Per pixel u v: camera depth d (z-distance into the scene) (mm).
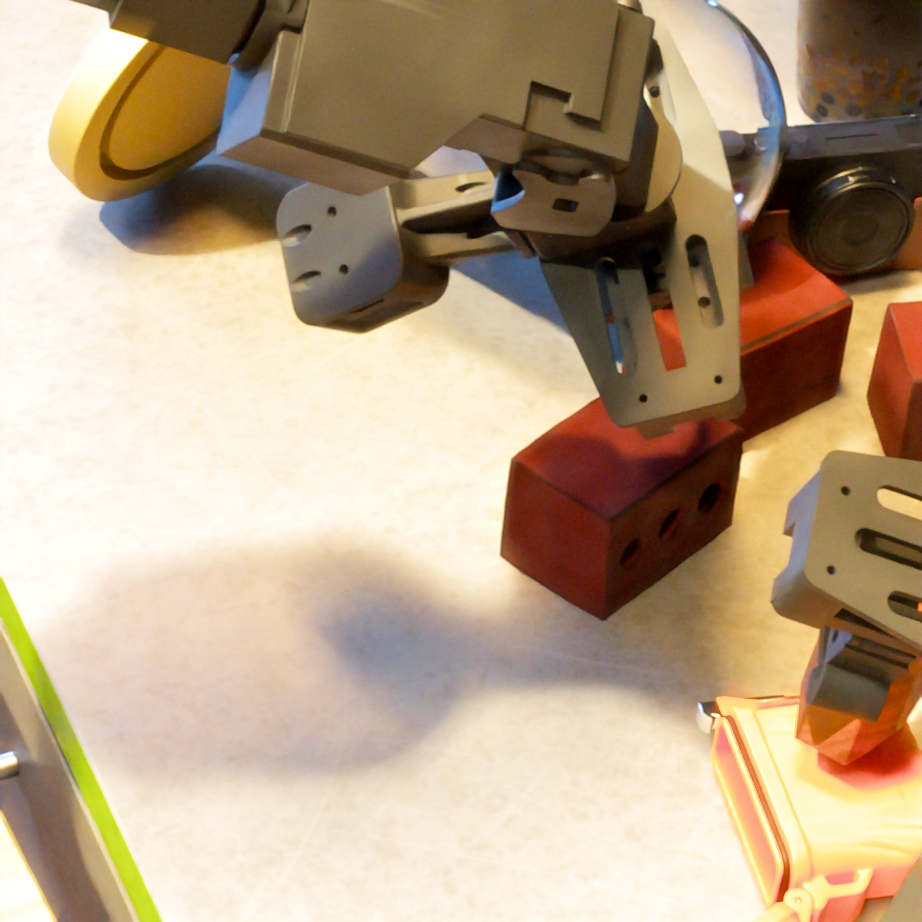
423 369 1101
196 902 895
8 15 1280
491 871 910
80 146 1088
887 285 1155
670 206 856
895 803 900
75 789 973
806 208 1119
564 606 1004
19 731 1051
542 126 752
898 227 1127
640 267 869
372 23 728
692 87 878
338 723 956
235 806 926
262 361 1101
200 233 1162
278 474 1051
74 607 993
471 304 1134
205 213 1172
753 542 1034
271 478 1049
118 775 934
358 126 724
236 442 1063
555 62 752
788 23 1303
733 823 930
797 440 1079
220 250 1153
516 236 848
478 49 742
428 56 735
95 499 1036
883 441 1074
